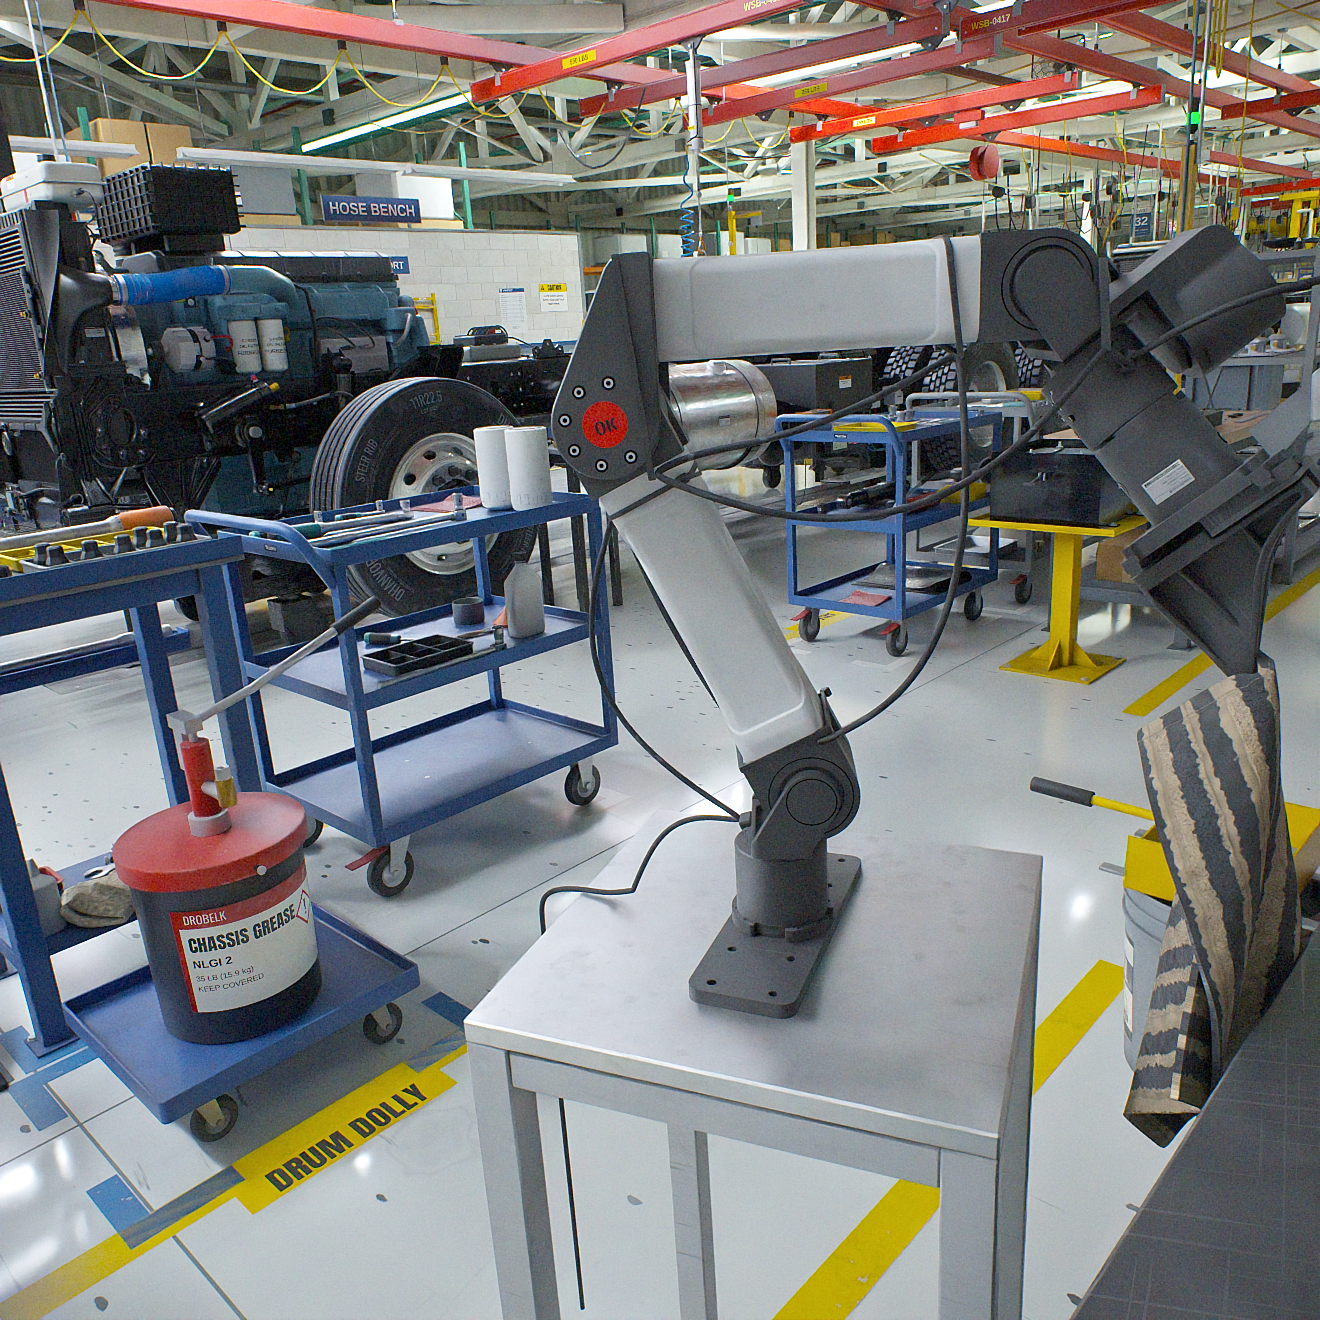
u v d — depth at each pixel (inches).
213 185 179.13
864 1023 25.45
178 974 74.05
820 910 28.60
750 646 26.44
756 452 245.60
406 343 206.83
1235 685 24.54
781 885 27.93
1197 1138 20.69
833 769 26.79
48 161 158.01
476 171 500.35
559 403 24.31
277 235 463.30
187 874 70.92
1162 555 25.34
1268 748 24.07
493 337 232.52
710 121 482.72
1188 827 24.32
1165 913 68.20
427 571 179.99
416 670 103.71
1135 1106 28.14
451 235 525.74
